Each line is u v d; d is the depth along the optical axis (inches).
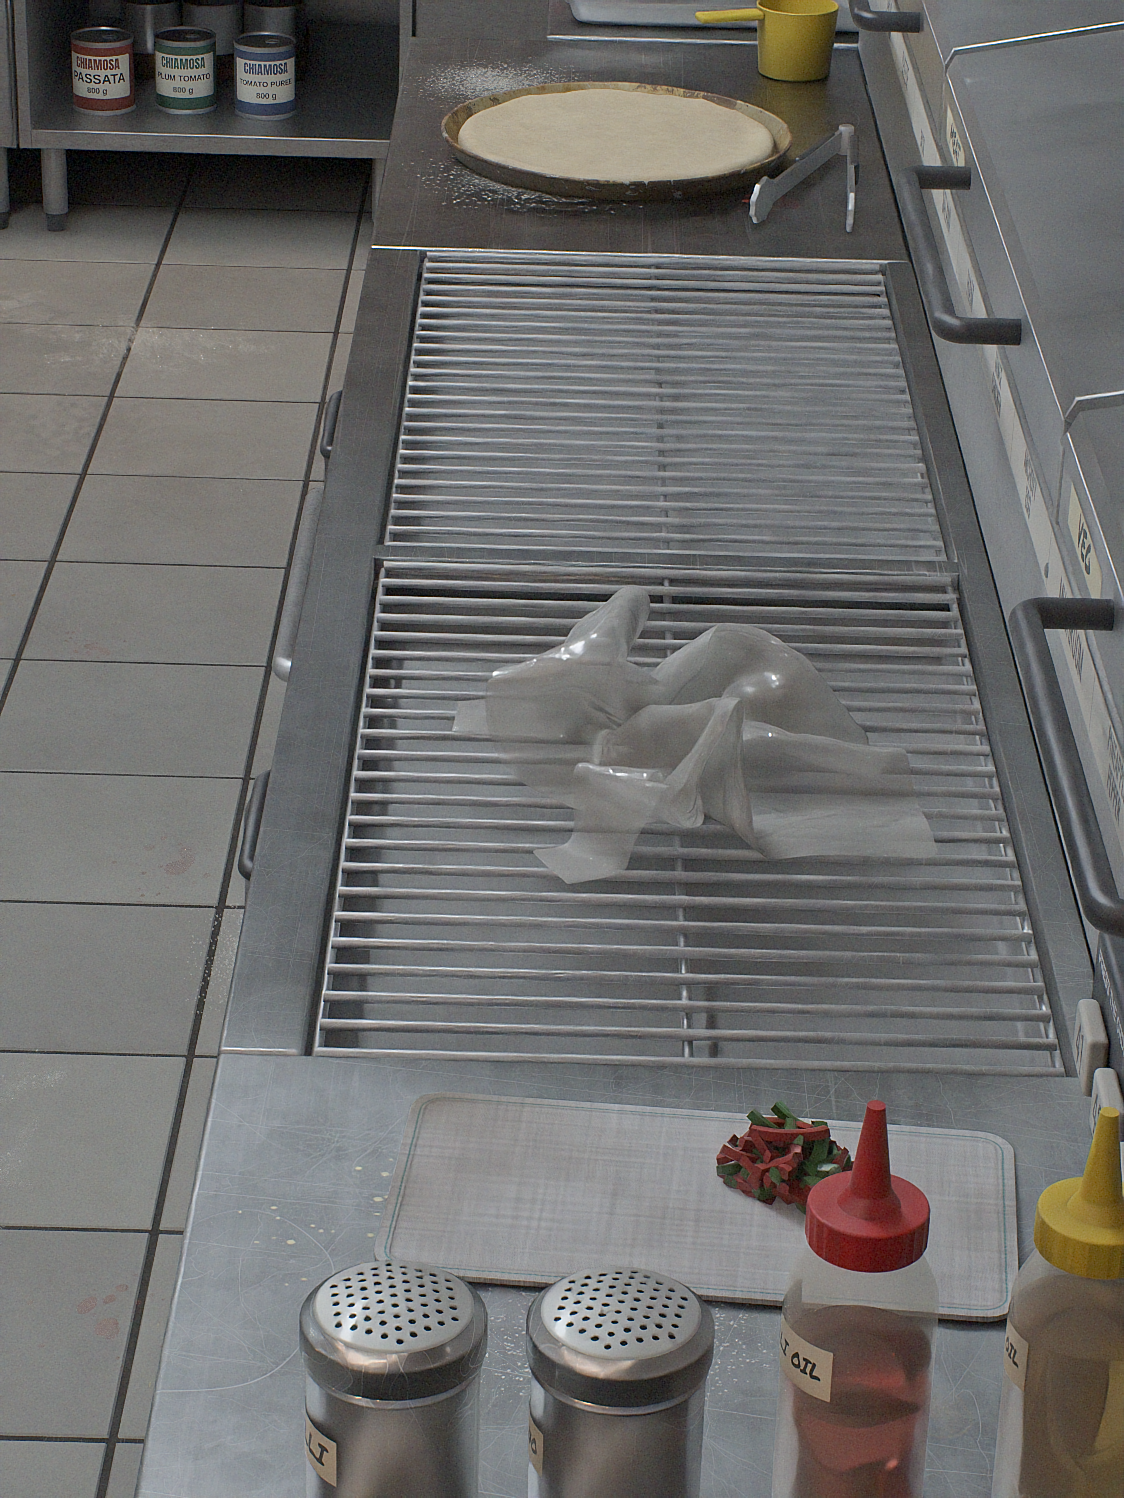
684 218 111.45
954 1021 70.52
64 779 153.45
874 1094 64.09
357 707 82.96
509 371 98.36
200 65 221.03
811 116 122.43
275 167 236.75
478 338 101.16
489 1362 56.39
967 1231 59.91
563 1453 51.53
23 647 165.97
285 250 220.76
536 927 69.83
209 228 224.36
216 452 189.17
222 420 193.58
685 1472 51.95
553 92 122.37
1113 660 67.36
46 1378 114.45
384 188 113.46
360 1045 69.04
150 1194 124.30
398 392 96.65
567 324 102.13
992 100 95.55
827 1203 50.96
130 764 154.95
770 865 76.34
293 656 80.72
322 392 198.15
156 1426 54.66
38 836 148.57
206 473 186.36
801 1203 60.14
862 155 118.30
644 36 131.61
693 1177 61.18
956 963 68.88
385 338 100.44
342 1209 60.23
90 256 218.58
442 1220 59.76
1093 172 88.53
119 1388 114.19
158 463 187.47
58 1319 117.40
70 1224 122.49
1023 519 80.60
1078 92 94.93
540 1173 61.16
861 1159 50.51
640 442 93.66
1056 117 93.21
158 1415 54.91
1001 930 69.88
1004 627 83.24
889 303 106.67
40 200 228.62
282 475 186.41
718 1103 63.66
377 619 82.99
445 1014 70.21
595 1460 51.30
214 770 154.64
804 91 125.32
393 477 91.73
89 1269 120.05
